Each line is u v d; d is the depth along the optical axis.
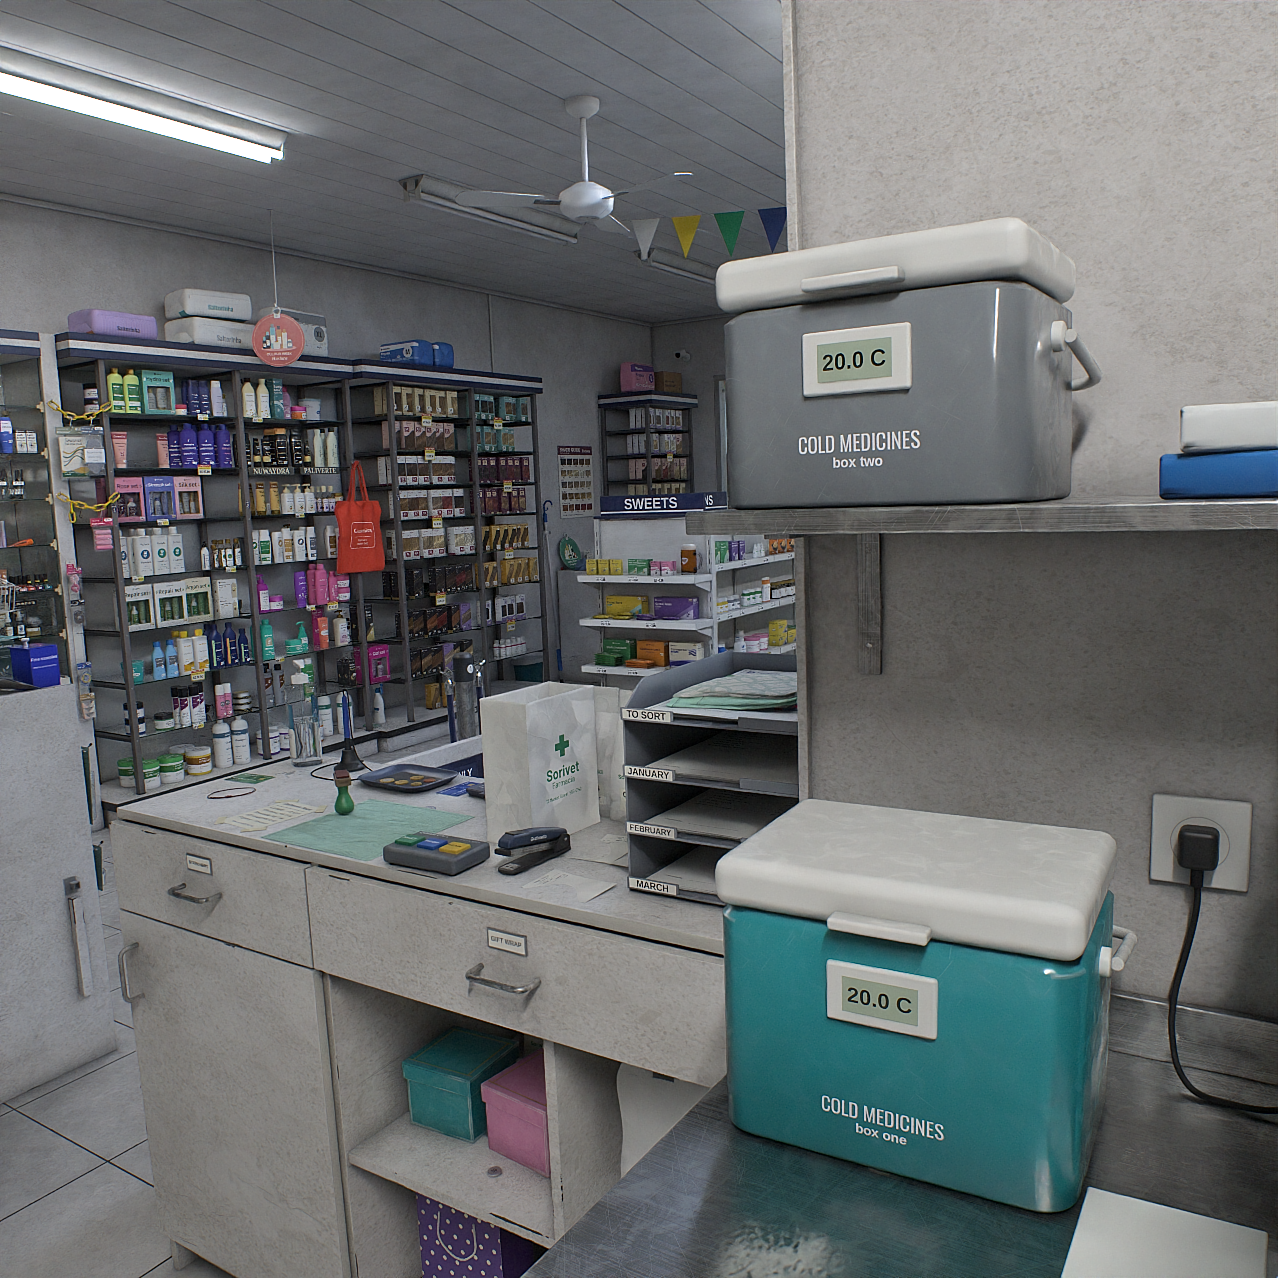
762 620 7.022
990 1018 0.806
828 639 1.161
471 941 1.440
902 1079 0.849
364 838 1.674
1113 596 1.001
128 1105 2.595
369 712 6.215
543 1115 1.590
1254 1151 0.869
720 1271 0.766
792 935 0.881
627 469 9.160
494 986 1.373
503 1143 1.663
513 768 1.598
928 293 0.810
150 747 5.481
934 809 1.122
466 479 7.448
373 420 6.316
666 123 4.258
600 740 1.751
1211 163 0.910
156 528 5.063
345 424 6.000
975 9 0.995
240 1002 1.743
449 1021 1.883
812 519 0.864
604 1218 0.829
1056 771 1.050
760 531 0.891
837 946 0.862
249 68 3.522
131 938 1.896
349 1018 1.683
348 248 6.143
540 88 3.837
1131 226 0.950
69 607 4.749
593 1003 1.340
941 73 1.019
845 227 1.091
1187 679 0.976
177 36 3.244
